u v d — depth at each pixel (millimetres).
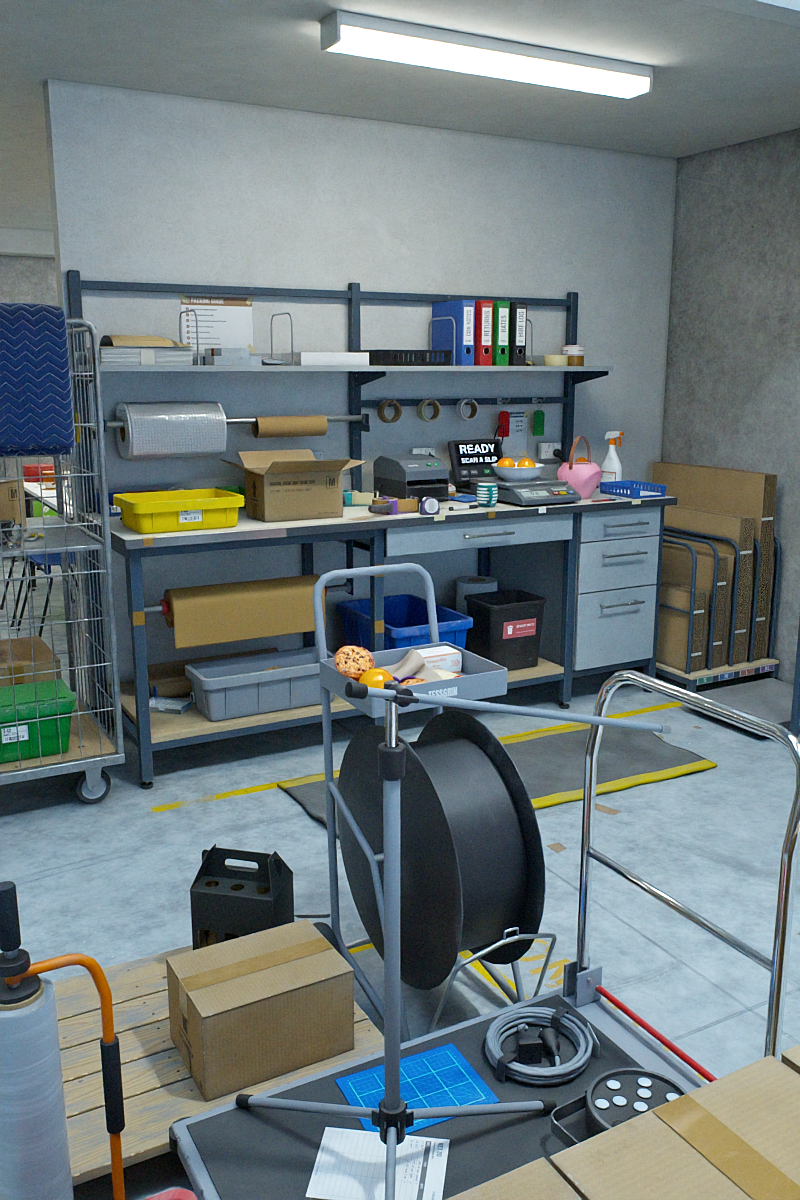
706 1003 2409
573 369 4641
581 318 5001
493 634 4308
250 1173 1647
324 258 4317
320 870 3046
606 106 4079
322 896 2896
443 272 4596
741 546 4646
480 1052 1939
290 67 3552
